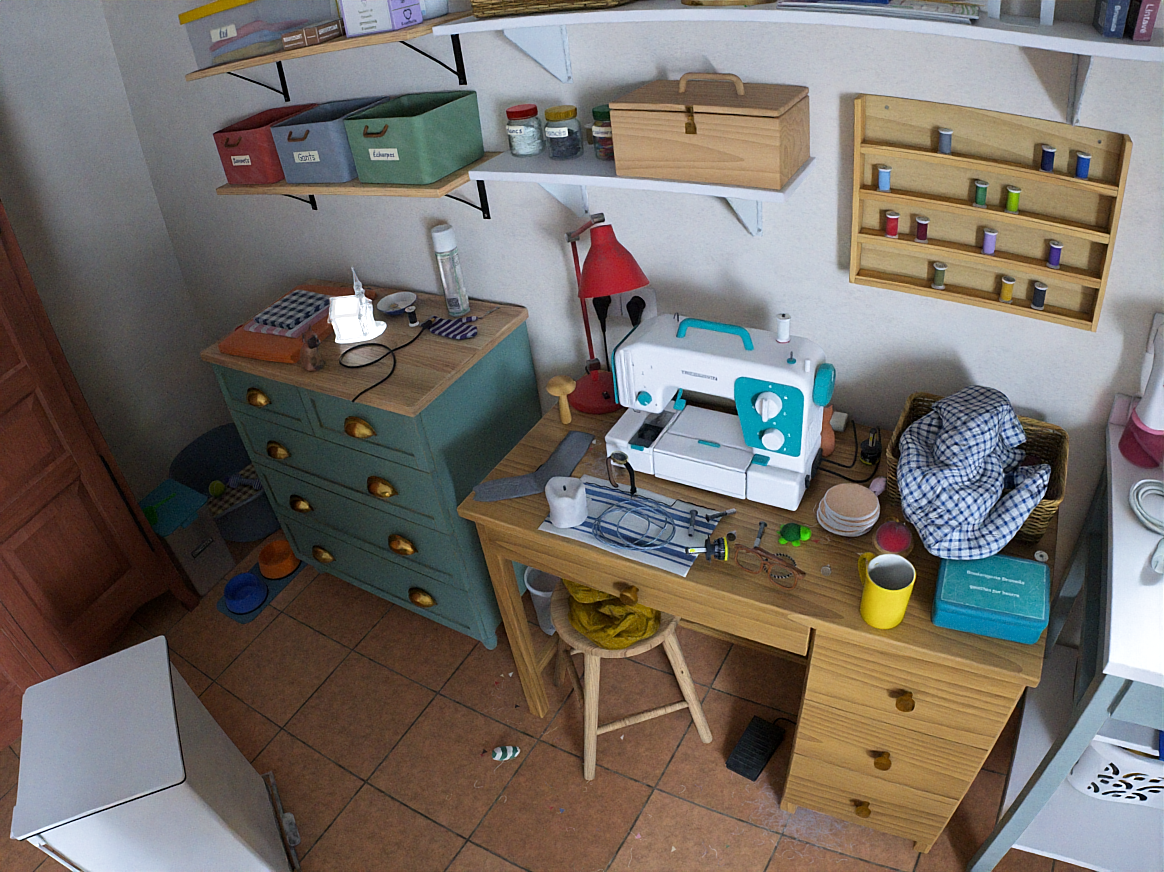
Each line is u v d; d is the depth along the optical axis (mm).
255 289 2464
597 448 1606
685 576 1293
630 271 1362
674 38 1311
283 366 1800
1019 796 1196
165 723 1280
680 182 1255
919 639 1113
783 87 1239
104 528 2007
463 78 1582
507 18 1186
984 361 1366
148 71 2101
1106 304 1162
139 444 2662
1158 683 834
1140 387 1201
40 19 1873
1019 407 1375
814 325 1526
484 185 1736
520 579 2158
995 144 1118
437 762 1864
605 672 2045
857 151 1218
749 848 1576
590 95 1470
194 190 2330
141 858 1255
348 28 1392
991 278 1260
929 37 1077
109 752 1223
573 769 1812
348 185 1618
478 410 1808
